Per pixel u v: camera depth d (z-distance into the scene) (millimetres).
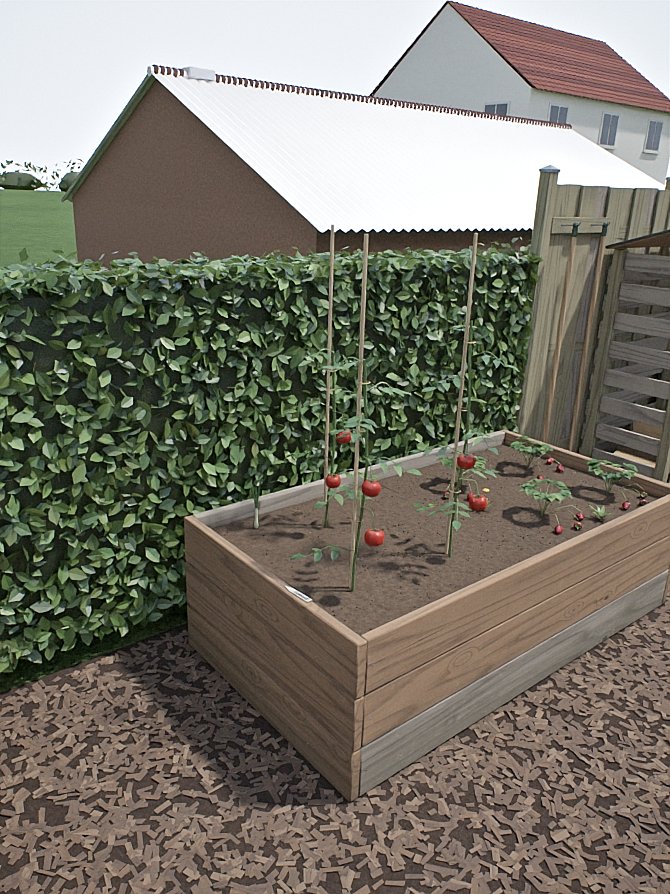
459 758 2366
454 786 2257
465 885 1939
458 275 3472
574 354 4343
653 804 2225
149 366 2541
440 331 3470
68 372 2374
